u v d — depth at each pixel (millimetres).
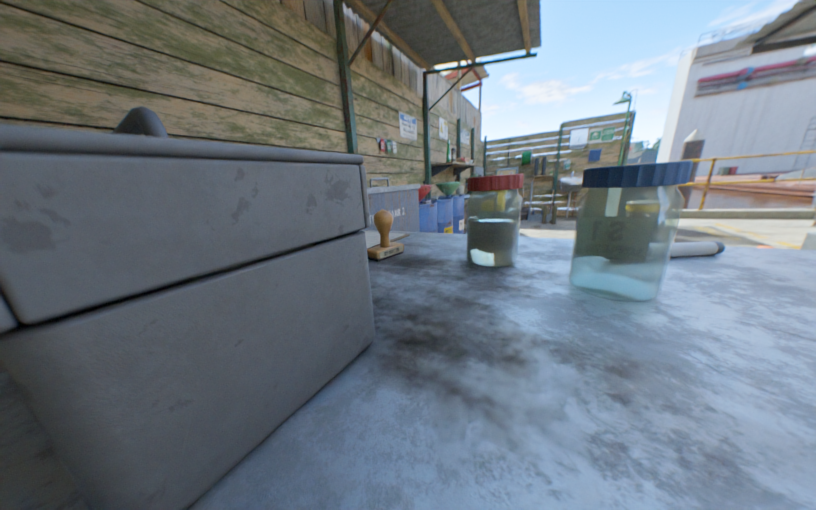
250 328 101
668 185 180
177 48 996
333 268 137
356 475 98
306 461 104
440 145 3538
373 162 2197
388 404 129
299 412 128
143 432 77
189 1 1015
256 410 107
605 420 112
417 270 323
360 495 92
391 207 1280
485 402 126
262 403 109
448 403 127
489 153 5962
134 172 70
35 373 61
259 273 102
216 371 92
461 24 1982
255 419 107
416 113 2822
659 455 97
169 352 80
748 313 183
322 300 132
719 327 170
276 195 105
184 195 79
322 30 1599
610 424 110
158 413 79
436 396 131
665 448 100
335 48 1706
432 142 3282
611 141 4776
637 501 84
